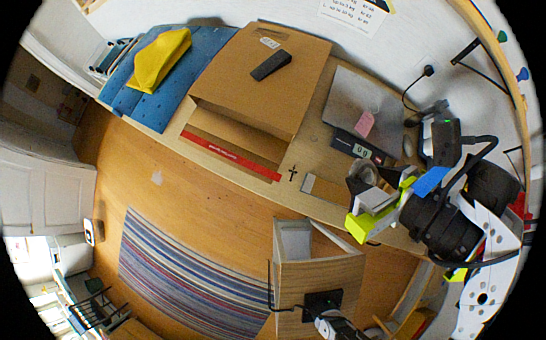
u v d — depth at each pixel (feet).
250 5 1.253
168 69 1.429
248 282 3.539
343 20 1.049
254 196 4.041
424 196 0.354
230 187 4.083
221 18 1.545
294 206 1.221
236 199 4.022
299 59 1.255
